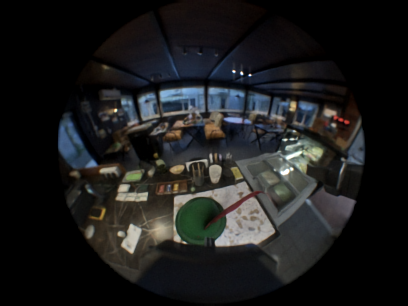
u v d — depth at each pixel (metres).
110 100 1.539
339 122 0.359
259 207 0.339
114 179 0.419
